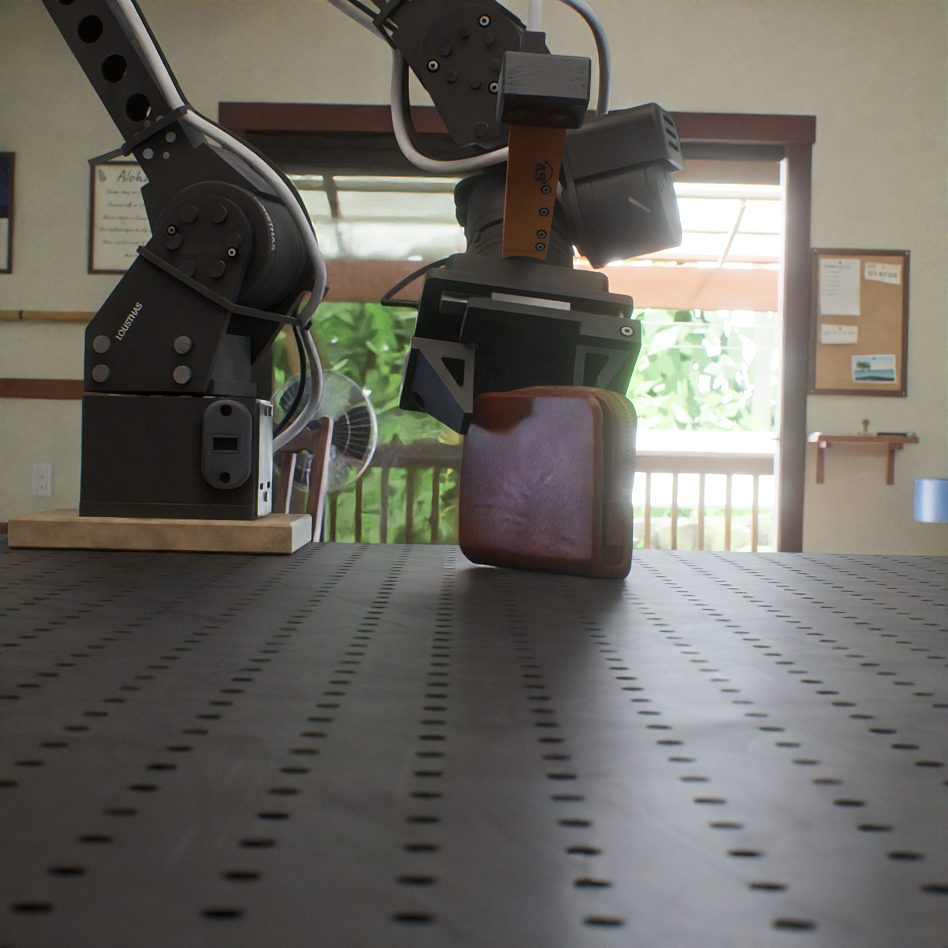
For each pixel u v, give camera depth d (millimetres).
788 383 7719
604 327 1090
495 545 1083
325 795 391
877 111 7718
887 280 7705
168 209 1200
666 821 372
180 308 1189
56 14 1233
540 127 1077
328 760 433
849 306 7713
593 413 1022
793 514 7726
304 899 302
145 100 1251
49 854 329
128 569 1015
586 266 10515
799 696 563
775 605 883
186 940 276
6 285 7754
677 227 1165
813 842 354
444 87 1157
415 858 334
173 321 1190
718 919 295
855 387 7721
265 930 282
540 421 1054
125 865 322
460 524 1107
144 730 470
